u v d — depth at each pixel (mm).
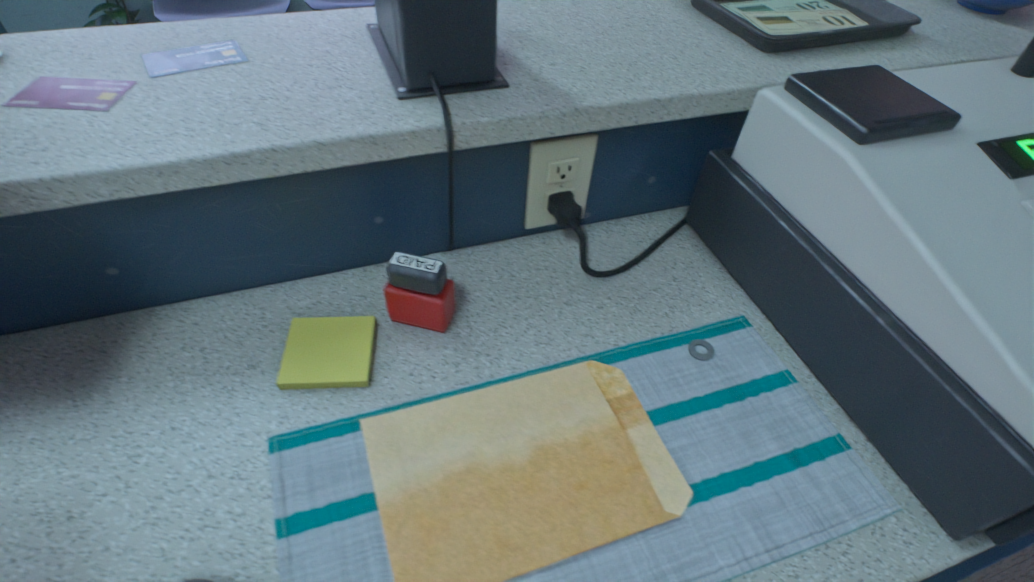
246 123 454
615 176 612
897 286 426
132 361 488
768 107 509
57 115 447
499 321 545
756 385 509
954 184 440
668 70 566
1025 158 466
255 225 504
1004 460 366
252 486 419
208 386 475
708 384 507
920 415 418
